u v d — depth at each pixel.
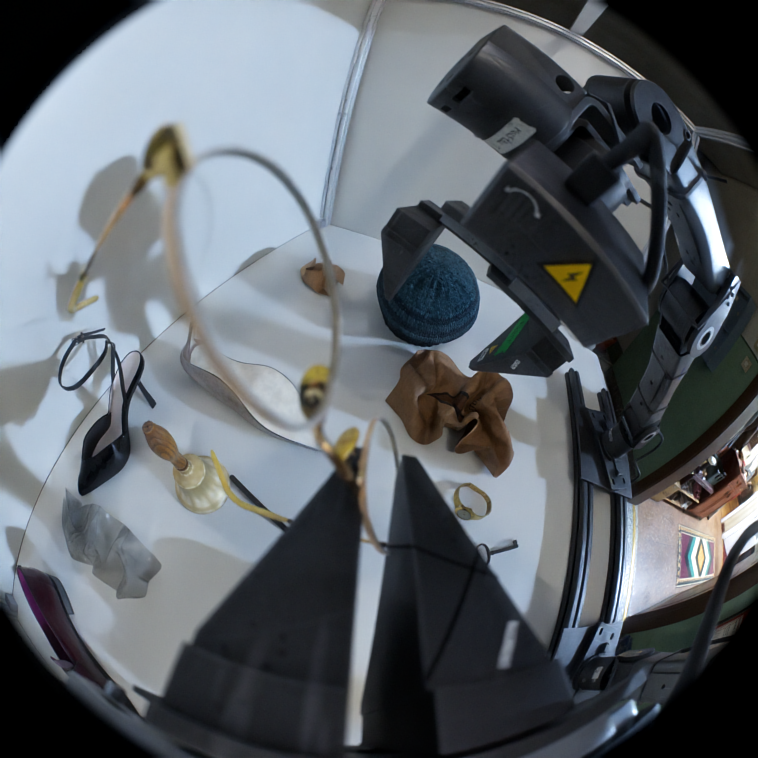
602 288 0.063
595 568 0.305
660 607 0.528
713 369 0.765
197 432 0.343
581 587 0.262
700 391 0.878
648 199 0.378
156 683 0.086
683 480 1.106
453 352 0.562
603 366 2.159
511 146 0.095
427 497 0.073
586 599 0.266
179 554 0.234
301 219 0.731
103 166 0.145
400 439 0.412
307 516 0.058
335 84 0.437
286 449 0.364
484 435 0.441
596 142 0.075
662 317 0.208
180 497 0.273
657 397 0.261
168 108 0.170
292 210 0.664
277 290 0.573
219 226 0.453
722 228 0.509
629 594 0.816
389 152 0.625
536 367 0.168
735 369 0.551
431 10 0.202
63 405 0.230
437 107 0.092
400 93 0.474
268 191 0.529
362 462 0.068
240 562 0.255
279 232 0.666
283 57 0.250
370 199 0.754
